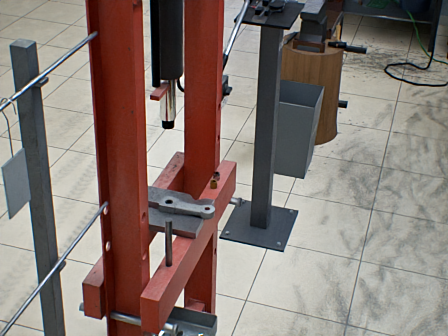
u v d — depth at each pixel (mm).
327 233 3349
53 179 3665
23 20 5503
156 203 2026
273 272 3101
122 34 1489
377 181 3739
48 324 1404
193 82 2098
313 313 2896
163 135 4082
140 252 1689
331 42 3879
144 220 1675
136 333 1876
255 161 3187
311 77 3854
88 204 3489
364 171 3820
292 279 3067
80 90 4532
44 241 1307
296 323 2845
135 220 1705
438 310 2936
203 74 2076
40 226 1293
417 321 2879
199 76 2083
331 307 2929
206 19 1996
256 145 3149
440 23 5682
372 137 4135
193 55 2058
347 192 3643
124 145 1615
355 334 2804
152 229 1943
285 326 2829
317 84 3873
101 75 1544
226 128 4175
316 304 2941
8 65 4809
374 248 3265
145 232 1694
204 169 2225
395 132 4196
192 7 1992
